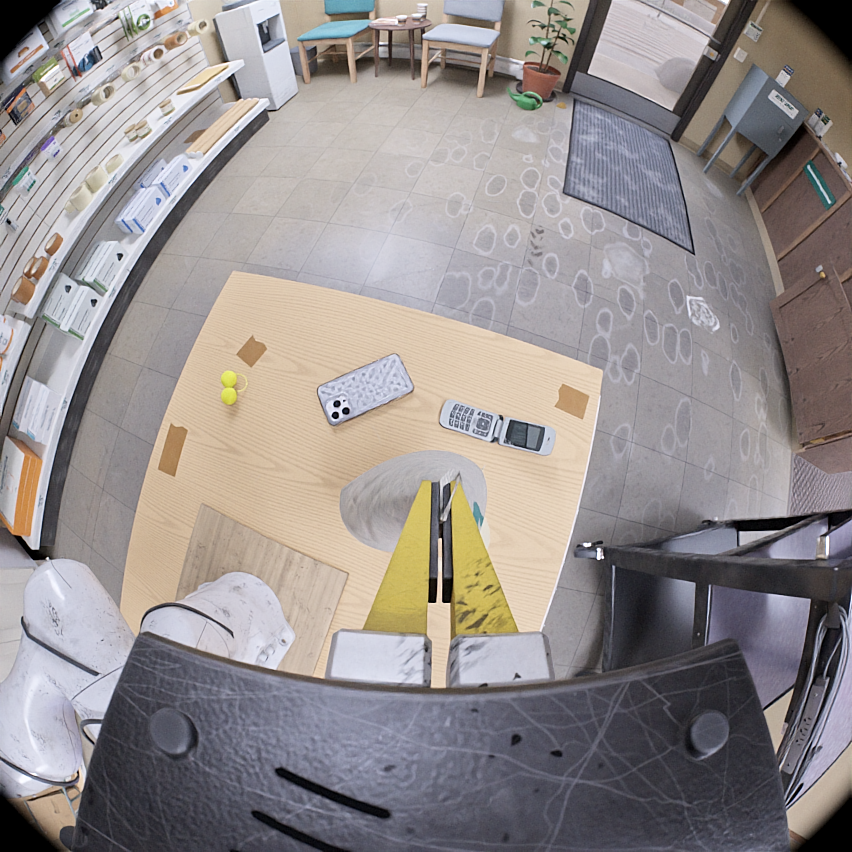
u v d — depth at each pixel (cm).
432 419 60.1
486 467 58.6
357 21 148.4
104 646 18.1
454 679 5.1
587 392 61.8
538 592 54.5
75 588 19.3
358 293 144.6
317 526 55.9
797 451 131.9
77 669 14.8
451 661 5.4
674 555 73.7
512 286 147.3
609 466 132.1
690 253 159.2
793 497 130.3
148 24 52.5
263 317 63.4
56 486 116.4
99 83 63.1
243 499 56.4
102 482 124.0
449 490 9.7
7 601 71.1
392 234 151.8
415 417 60.1
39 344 111.2
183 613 32.2
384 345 62.6
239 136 161.5
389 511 16.8
